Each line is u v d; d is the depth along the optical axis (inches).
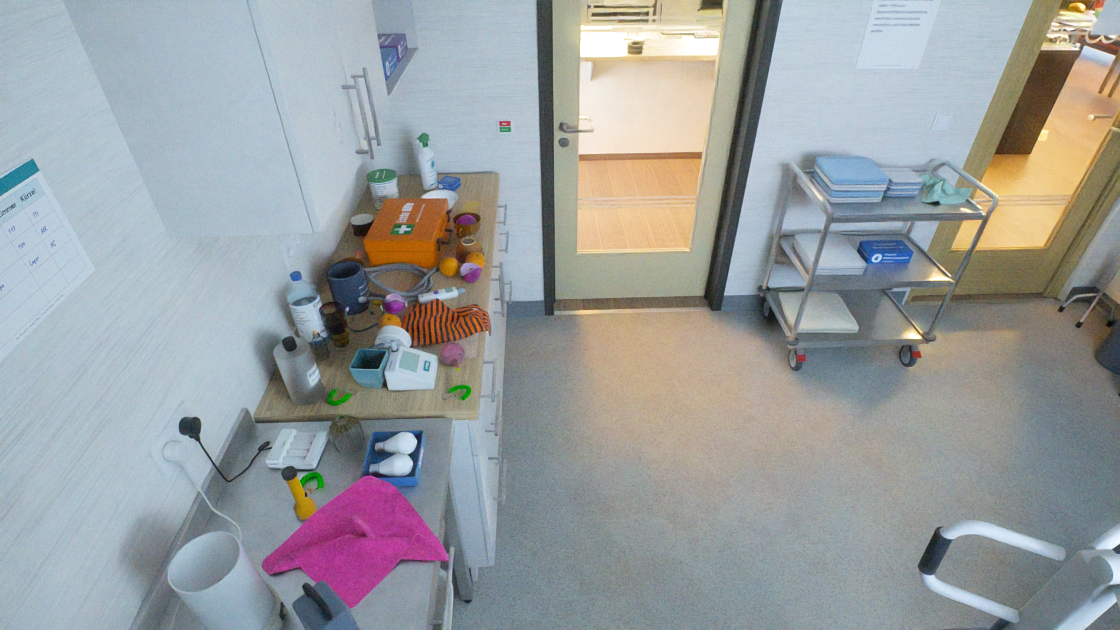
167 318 49.08
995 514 93.74
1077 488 97.40
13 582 33.67
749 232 125.02
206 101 42.84
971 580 85.10
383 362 64.85
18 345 34.63
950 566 86.88
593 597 83.88
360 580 48.50
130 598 43.44
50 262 36.95
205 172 46.18
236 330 60.37
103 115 42.09
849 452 104.07
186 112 43.26
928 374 119.70
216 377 56.36
